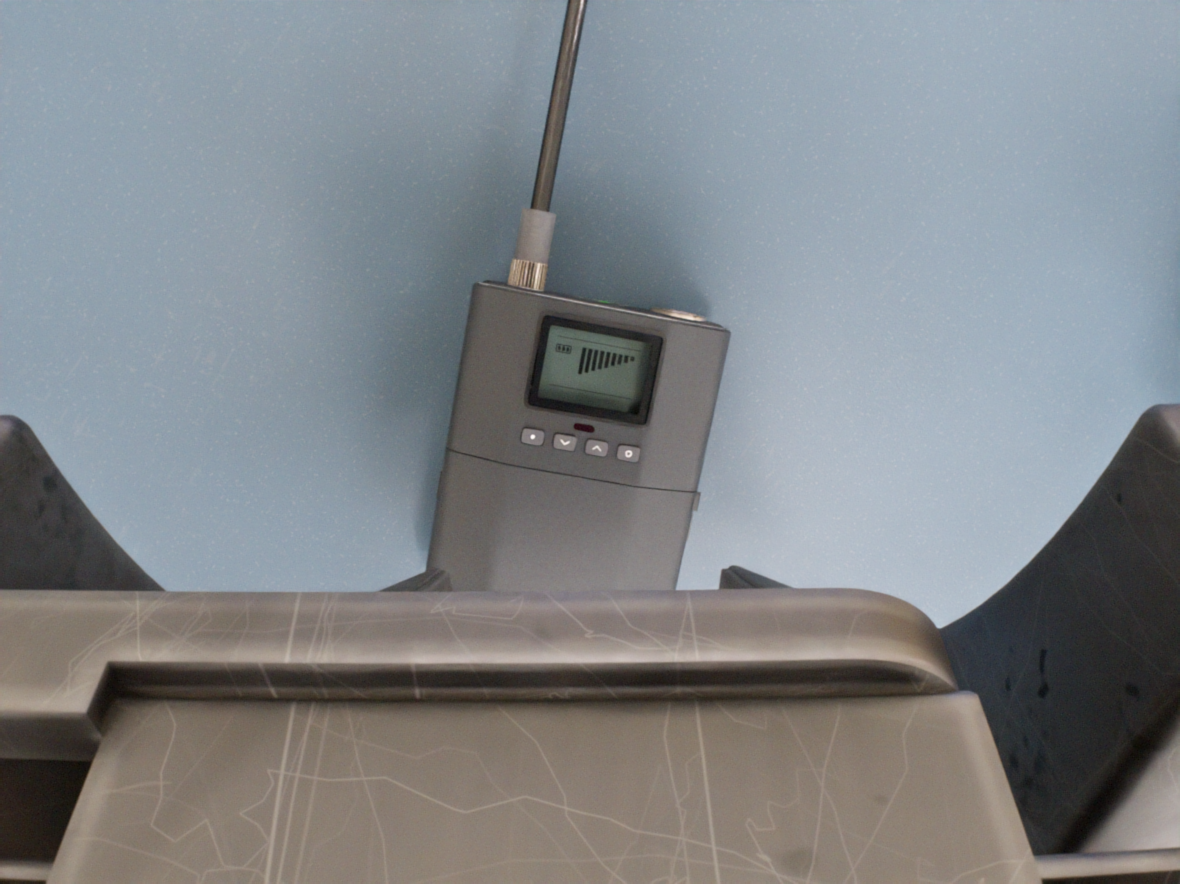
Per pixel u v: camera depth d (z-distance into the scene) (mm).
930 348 199
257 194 186
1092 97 187
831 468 205
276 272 190
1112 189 192
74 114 180
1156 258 196
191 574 206
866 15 181
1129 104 187
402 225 188
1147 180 191
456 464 183
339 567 207
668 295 194
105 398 195
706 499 206
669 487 185
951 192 191
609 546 184
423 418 199
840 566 211
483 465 181
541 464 180
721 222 191
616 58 182
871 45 183
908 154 188
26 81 178
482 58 181
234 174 185
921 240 193
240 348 194
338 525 204
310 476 201
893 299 196
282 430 198
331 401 197
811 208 191
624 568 185
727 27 181
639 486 182
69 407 195
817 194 190
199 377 195
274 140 183
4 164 182
